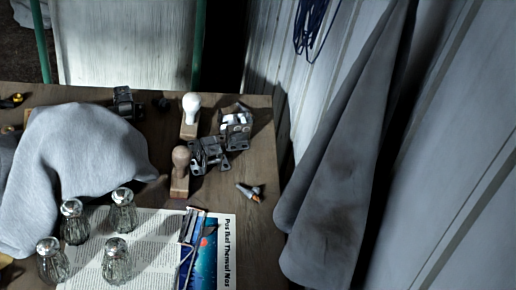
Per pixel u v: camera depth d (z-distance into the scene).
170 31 1.490
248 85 1.741
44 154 0.860
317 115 0.888
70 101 1.059
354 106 0.514
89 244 0.872
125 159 0.861
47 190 0.835
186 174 0.931
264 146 1.001
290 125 1.085
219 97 1.073
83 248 0.868
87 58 1.550
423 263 0.490
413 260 0.522
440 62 0.483
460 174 0.449
